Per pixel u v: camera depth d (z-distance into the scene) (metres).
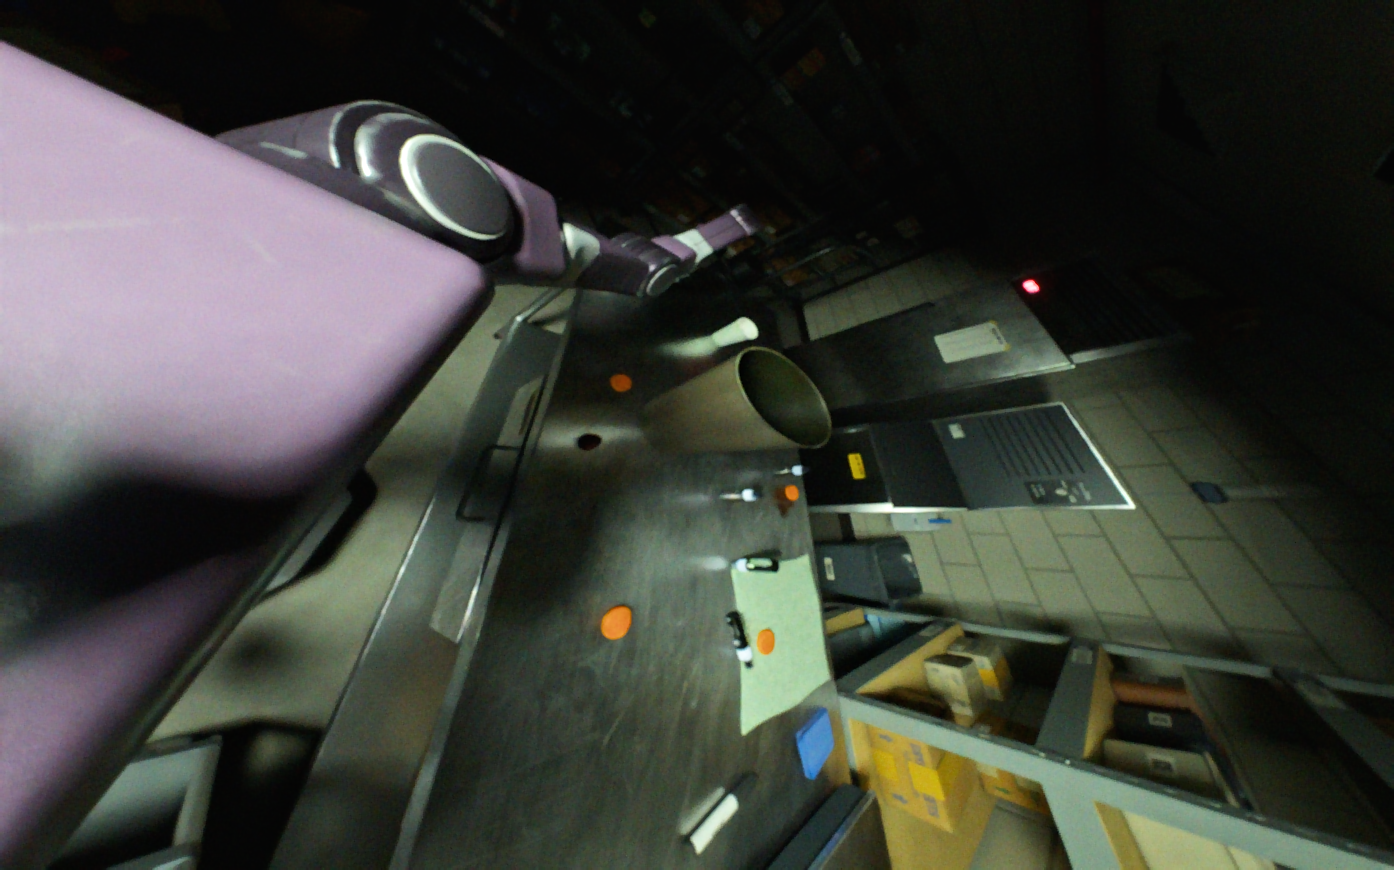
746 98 2.342
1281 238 1.621
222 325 0.080
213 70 1.239
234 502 0.071
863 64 1.835
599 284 0.394
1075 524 1.881
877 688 0.883
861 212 2.698
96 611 0.057
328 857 0.624
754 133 2.238
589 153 2.279
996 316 1.864
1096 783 0.551
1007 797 0.961
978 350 1.846
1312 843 0.439
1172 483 1.734
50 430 0.061
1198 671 1.473
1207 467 1.689
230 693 0.756
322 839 0.627
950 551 2.164
